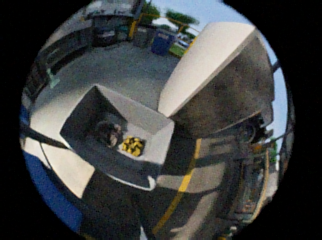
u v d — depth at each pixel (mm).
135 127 625
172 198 479
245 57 73
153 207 400
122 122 601
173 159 634
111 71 772
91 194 285
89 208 95
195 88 259
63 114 395
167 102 535
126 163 496
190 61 330
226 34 74
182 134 722
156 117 467
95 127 471
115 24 777
